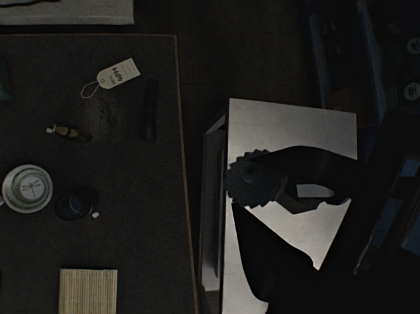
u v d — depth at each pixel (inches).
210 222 44.11
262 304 23.04
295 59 59.04
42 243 15.56
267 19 57.93
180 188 18.47
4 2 15.36
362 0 39.30
